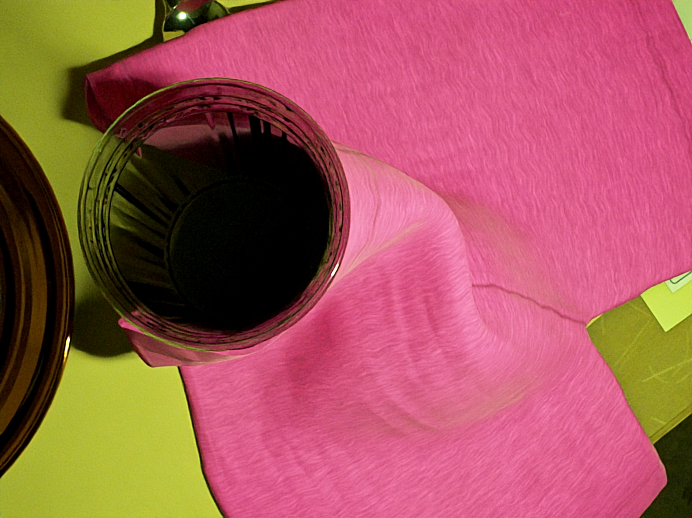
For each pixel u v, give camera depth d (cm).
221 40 75.9
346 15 76.7
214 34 75.9
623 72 76.1
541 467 74.5
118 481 75.2
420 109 76.3
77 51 77.2
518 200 75.7
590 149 75.8
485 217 74.0
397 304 70.1
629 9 76.4
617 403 74.7
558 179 75.8
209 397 75.0
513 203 75.7
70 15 77.4
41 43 77.2
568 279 74.8
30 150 75.9
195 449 75.3
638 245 75.4
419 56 76.5
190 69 76.0
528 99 76.1
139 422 75.4
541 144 75.9
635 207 75.5
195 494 75.1
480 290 70.5
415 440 74.1
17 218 75.9
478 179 75.9
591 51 76.3
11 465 74.5
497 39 76.4
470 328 68.6
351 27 76.6
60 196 76.5
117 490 75.2
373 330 70.7
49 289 75.3
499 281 71.2
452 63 76.4
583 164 75.8
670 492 160.1
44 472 75.3
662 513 159.9
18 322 75.7
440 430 73.5
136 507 75.1
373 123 76.2
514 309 70.9
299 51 76.5
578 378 74.5
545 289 73.4
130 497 75.1
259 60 76.2
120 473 75.2
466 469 74.7
